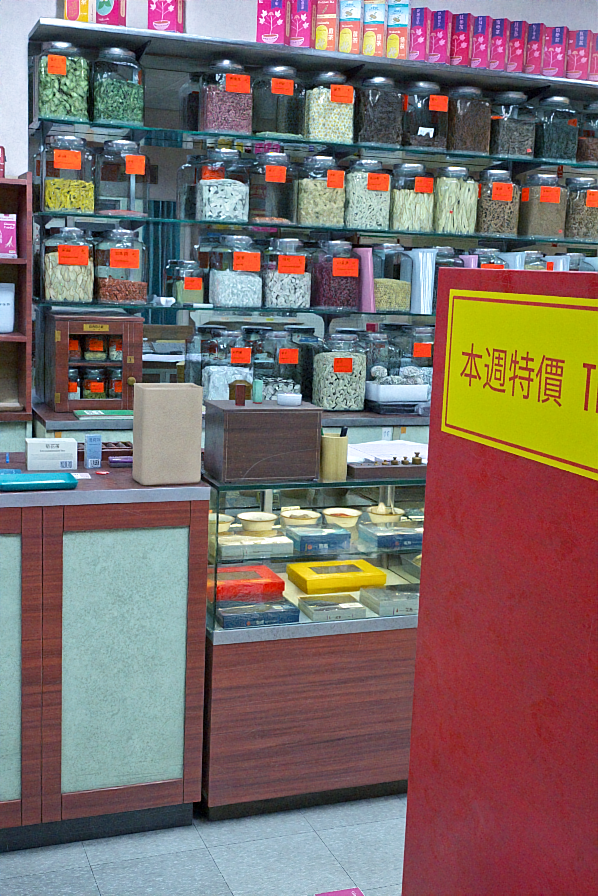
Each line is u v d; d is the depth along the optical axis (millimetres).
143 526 2781
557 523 1314
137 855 2849
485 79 4887
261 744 2998
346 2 4554
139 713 2871
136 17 4560
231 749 2969
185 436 2814
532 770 1375
